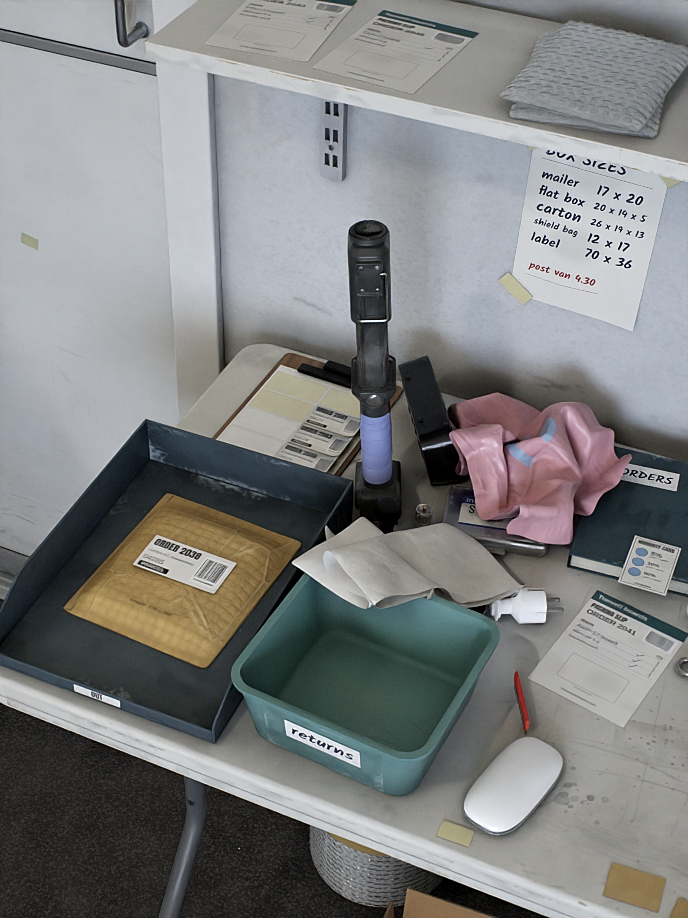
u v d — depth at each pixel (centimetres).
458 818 131.0
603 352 168.1
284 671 140.9
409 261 171.8
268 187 173.9
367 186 167.9
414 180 164.7
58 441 228.6
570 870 127.1
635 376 168.3
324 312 182.0
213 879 210.6
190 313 189.1
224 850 214.3
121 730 138.4
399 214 168.4
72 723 141.2
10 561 252.6
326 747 131.3
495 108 130.9
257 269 182.3
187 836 175.1
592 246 160.0
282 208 174.9
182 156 174.1
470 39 141.4
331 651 145.3
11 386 225.4
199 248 181.8
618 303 163.2
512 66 137.3
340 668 143.7
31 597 148.0
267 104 166.8
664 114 130.7
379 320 142.2
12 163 197.2
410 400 164.6
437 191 164.3
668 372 166.0
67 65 183.2
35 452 232.7
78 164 192.4
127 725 138.3
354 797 132.5
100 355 212.8
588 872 126.9
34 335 216.1
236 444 168.8
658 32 142.5
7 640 144.9
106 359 212.8
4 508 245.2
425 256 170.4
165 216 191.5
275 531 157.4
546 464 158.7
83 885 209.4
